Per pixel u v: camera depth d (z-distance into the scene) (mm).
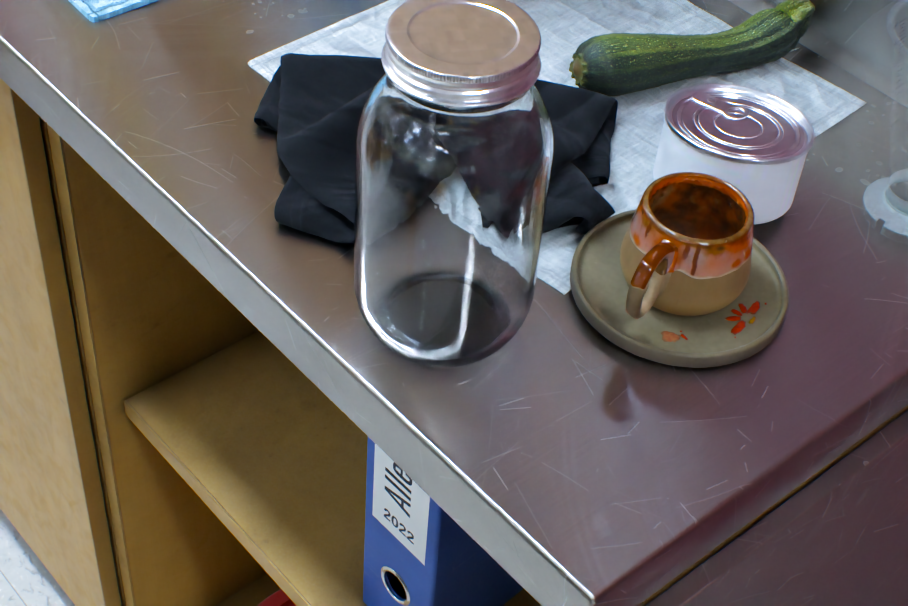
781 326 792
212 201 844
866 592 947
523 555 694
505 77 640
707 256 752
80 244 1142
